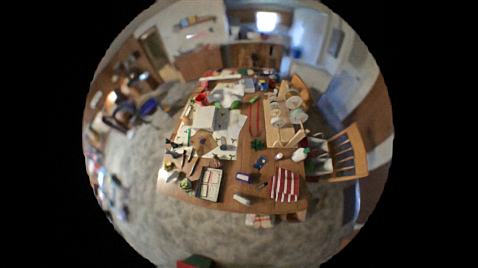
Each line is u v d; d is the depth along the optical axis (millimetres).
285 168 497
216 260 594
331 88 1609
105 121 1059
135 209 879
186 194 462
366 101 715
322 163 596
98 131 1365
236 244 740
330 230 586
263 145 569
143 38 2236
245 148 579
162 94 2436
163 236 721
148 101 1459
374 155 562
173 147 590
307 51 2179
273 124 553
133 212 835
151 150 1475
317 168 645
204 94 741
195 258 527
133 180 1167
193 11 1003
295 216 833
